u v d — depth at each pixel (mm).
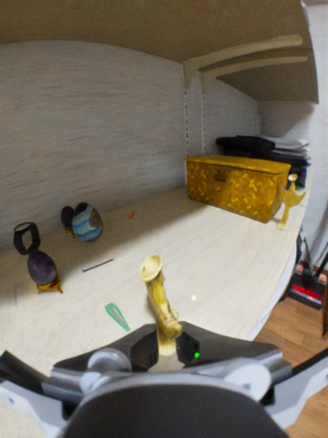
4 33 116
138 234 329
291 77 437
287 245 255
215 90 624
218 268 229
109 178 435
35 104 259
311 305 764
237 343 64
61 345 125
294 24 155
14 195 284
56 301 179
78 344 130
